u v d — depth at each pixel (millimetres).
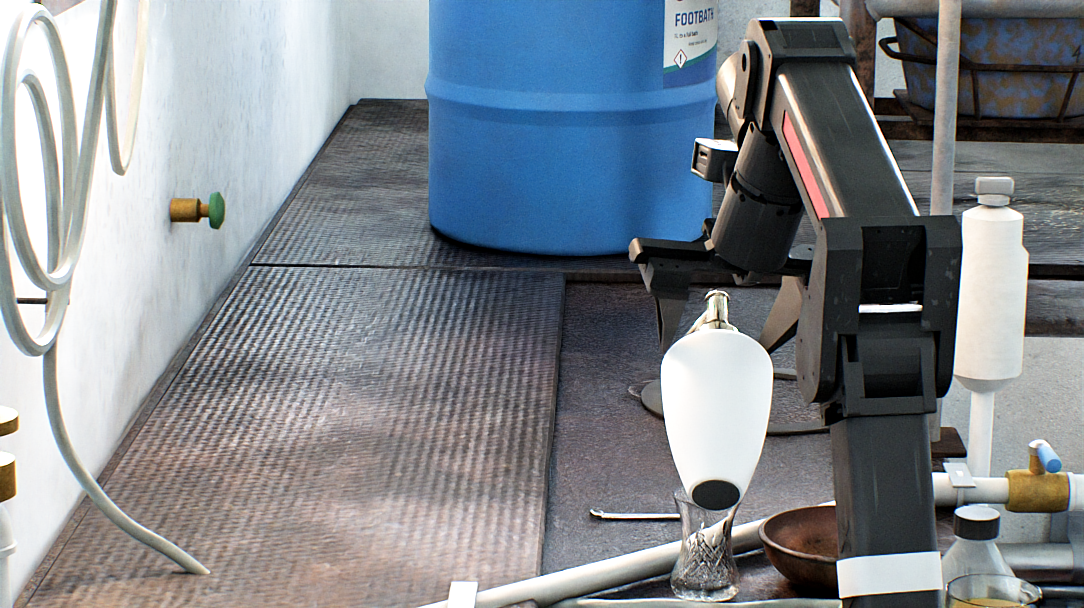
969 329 2518
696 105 3239
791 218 1671
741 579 2070
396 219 3446
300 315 2890
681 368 1731
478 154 3219
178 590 1974
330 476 2280
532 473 2297
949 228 1422
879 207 1443
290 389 2572
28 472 2034
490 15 3165
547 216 3196
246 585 1989
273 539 2102
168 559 2047
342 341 2772
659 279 1685
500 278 3092
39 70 2048
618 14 3139
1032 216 3525
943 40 2356
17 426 1644
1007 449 3022
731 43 4525
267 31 3436
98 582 1988
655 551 2056
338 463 2320
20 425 2004
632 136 3184
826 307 1419
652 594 2032
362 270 3128
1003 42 3048
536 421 2467
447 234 3298
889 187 1461
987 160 3975
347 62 4507
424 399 2541
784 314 1752
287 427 2435
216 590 1976
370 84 4563
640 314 2989
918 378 1441
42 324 2080
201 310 2917
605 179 3186
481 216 3235
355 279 3077
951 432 2484
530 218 3202
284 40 3620
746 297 3083
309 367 2660
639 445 2451
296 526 2137
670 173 3230
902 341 1437
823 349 1427
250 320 2863
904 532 1422
